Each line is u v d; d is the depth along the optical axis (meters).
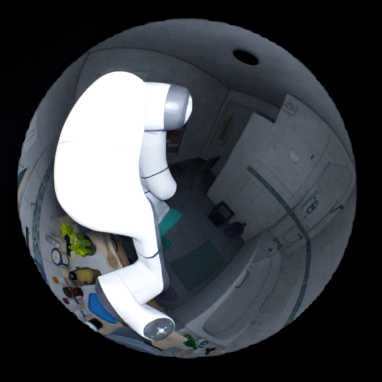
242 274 0.719
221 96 1.839
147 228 0.128
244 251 1.238
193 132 2.348
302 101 0.356
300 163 0.746
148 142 0.265
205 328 0.326
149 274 0.154
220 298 0.520
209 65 0.854
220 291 0.647
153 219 0.144
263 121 0.990
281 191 1.042
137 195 0.104
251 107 1.568
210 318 0.518
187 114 0.161
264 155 1.140
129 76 0.052
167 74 0.987
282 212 1.059
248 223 1.558
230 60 0.514
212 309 0.431
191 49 0.458
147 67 0.732
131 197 0.094
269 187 1.181
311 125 0.427
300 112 0.482
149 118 0.145
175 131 1.929
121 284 0.106
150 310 0.090
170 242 1.316
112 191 0.072
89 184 0.054
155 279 0.151
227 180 1.759
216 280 0.951
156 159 0.325
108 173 0.066
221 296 0.538
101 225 0.069
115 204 0.077
